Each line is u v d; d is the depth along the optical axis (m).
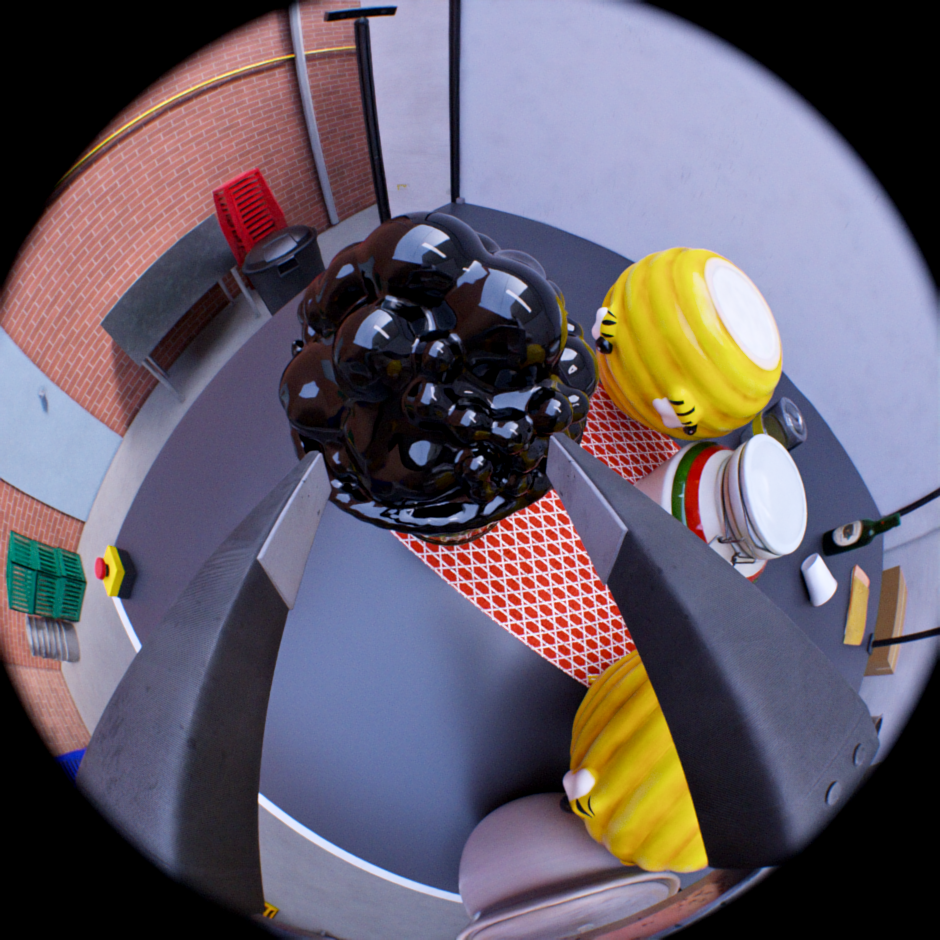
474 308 0.096
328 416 0.130
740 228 0.322
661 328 0.200
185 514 0.351
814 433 0.431
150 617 0.282
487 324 0.097
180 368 1.612
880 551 0.299
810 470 0.394
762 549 0.165
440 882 0.149
